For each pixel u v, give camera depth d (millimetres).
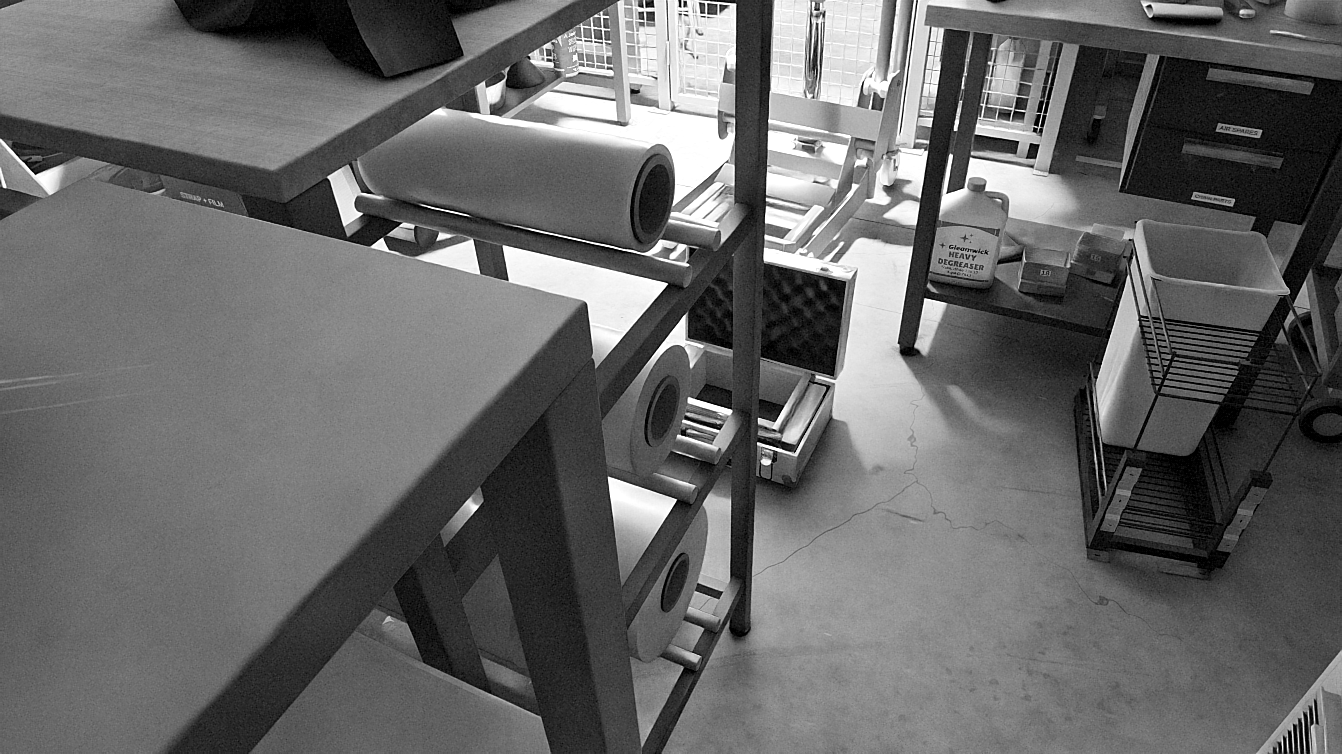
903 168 3132
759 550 1808
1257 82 1564
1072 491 1900
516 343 285
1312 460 1941
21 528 229
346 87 479
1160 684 1532
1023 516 1851
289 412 262
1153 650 1586
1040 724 1486
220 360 284
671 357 1112
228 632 201
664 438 1155
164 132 442
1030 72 3510
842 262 2656
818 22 2613
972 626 1645
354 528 225
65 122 461
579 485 335
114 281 326
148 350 290
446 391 267
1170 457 1968
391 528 232
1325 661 1548
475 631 879
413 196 1014
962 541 1806
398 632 1168
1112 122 3396
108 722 184
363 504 232
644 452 1110
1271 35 1545
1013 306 2123
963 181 2416
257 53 534
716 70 3956
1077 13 1658
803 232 2544
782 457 1897
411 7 490
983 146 3255
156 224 360
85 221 365
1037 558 1763
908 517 1862
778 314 2061
